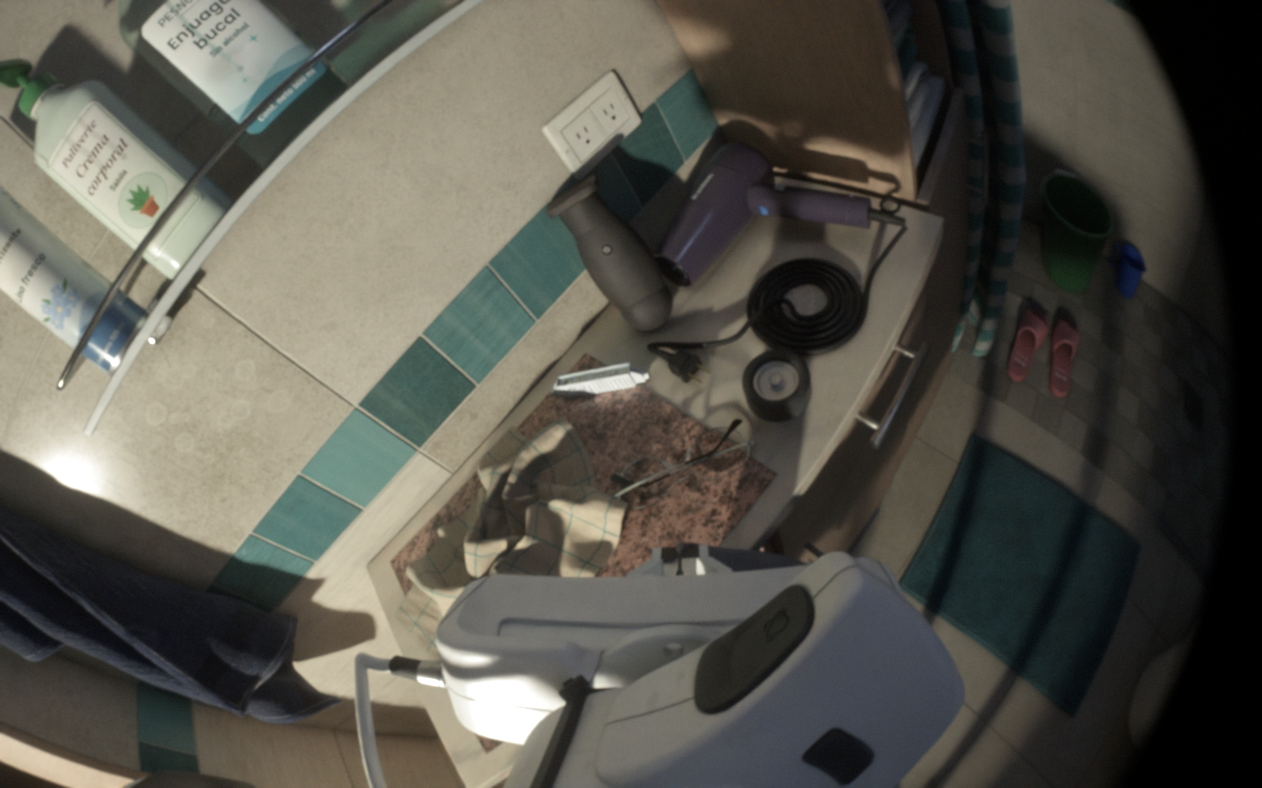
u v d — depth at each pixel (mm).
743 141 514
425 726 859
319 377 444
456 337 495
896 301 321
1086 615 271
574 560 395
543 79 407
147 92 260
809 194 381
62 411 326
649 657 135
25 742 245
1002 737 312
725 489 354
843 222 363
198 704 548
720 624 149
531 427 533
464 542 441
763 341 398
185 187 218
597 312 568
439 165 407
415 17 329
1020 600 453
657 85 463
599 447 460
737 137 517
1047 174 546
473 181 428
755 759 61
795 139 437
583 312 558
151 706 471
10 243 188
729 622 148
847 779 53
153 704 477
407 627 473
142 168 221
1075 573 349
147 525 413
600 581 199
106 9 201
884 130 315
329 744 682
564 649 141
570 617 176
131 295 326
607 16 398
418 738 868
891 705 54
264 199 351
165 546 432
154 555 429
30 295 208
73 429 337
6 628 266
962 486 692
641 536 379
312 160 355
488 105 399
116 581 368
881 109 298
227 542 468
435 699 400
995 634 466
